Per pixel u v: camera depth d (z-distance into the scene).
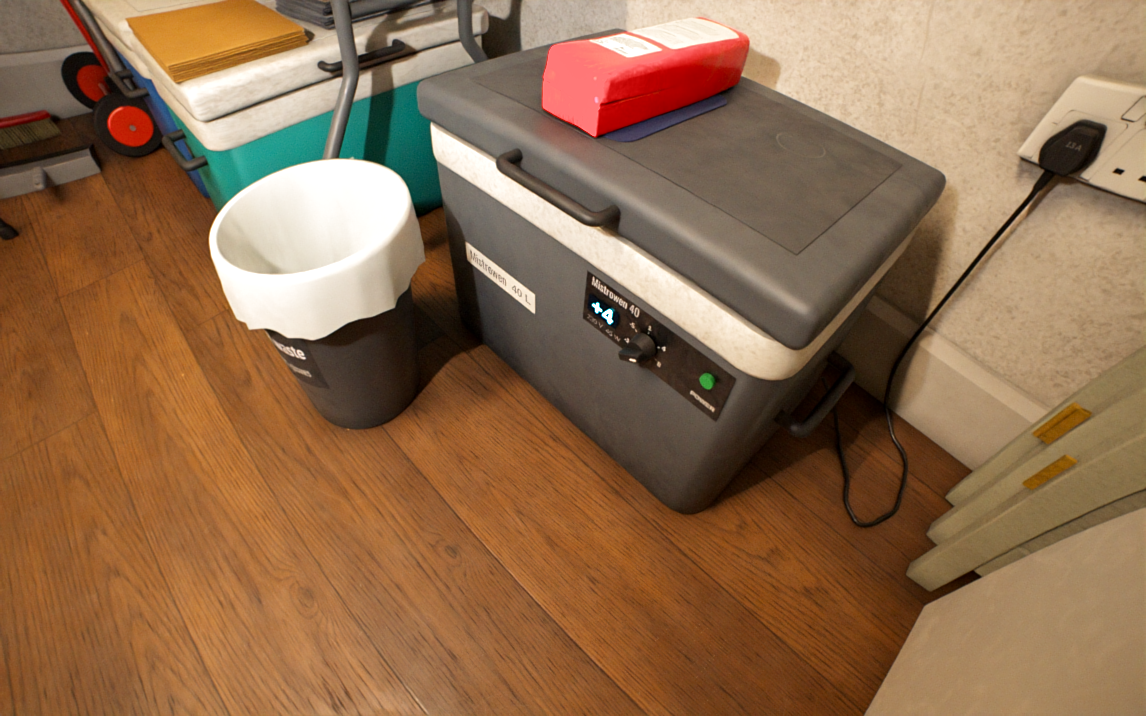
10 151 1.308
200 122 0.716
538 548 0.708
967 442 0.793
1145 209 0.514
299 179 0.672
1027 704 0.313
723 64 0.596
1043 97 0.525
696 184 0.495
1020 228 0.604
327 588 0.654
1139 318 0.560
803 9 0.659
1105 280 0.565
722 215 0.467
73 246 1.059
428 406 0.840
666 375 0.585
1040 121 0.537
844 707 0.587
